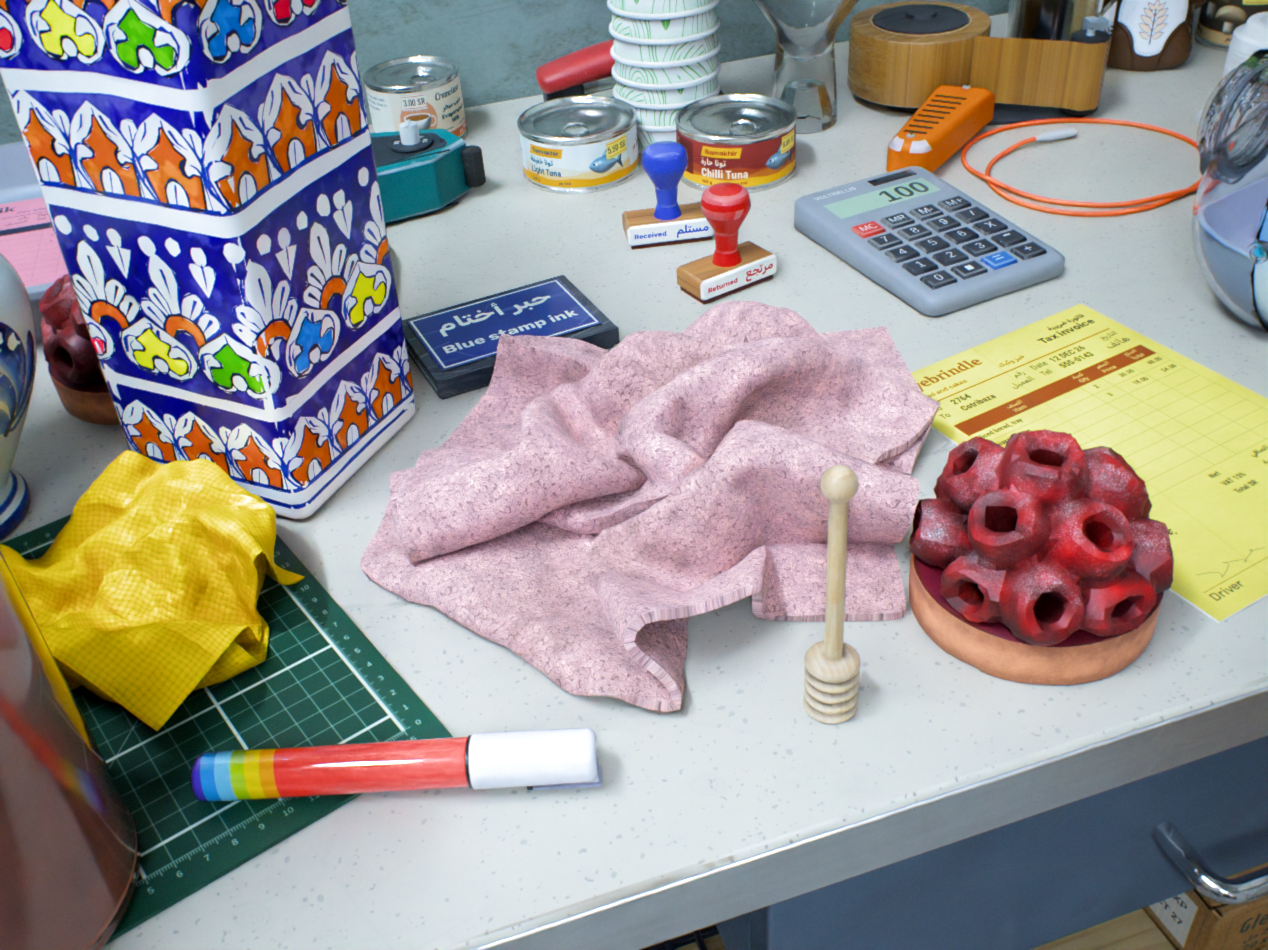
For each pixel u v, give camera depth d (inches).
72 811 14.41
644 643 18.03
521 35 38.69
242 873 16.27
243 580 19.27
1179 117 34.93
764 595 19.35
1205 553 20.07
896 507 18.93
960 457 18.76
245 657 18.67
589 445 22.42
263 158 19.03
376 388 23.30
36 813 13.80
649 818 16.58
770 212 31.57
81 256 20.46
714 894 16.19
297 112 19.53
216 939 15.50
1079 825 19.36
